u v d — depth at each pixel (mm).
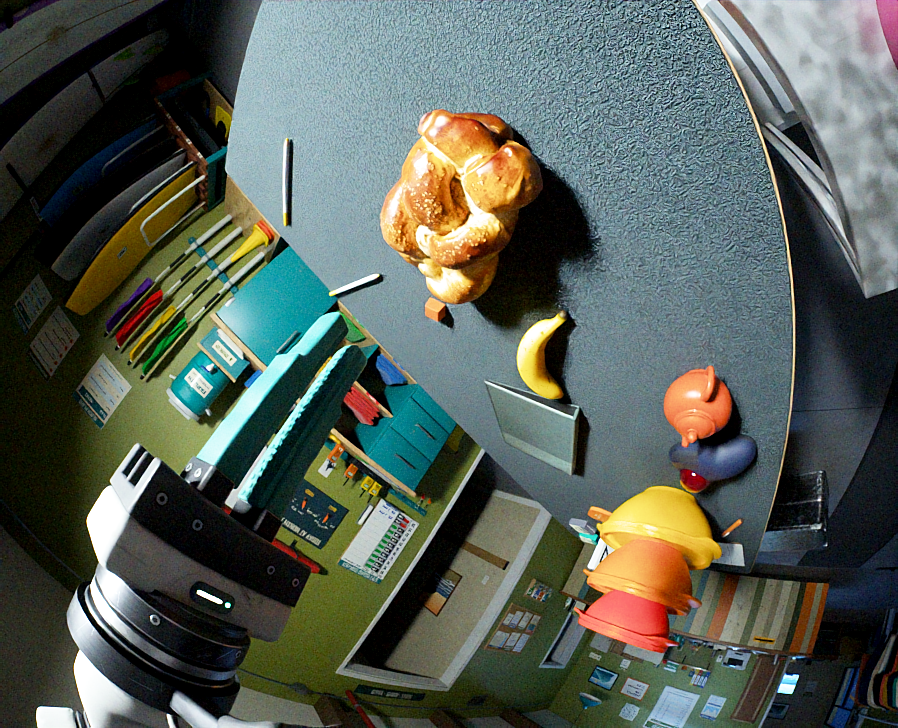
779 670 1830
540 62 174
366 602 2224
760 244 177
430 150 234
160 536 63
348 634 2076
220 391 1607
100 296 1145
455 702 2626
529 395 529
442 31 182
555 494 859
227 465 98
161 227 1381
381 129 290
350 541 2225
